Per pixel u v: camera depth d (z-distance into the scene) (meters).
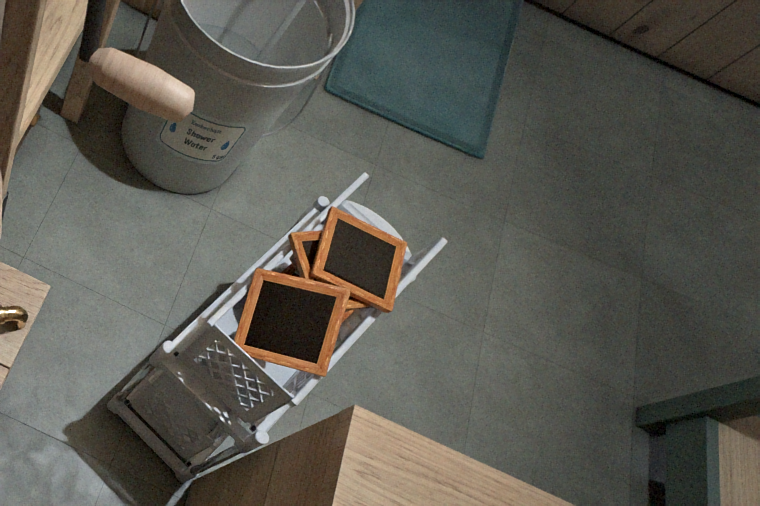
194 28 1.065
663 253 1.597
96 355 1.221
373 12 1.706
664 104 1.786
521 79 1.730
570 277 1.521
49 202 1.325
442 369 1.366
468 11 1.773
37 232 1.293
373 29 1.684
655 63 1.838
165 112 0.525
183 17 1.084
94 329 1.240
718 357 1.511
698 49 1.781
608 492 1.333
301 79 1.117
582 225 1.585
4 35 0.559
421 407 1.323
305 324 0.851
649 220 1.628
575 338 1.460
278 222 1.425
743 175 1.738
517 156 1.630
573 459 1.346
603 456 1.362
